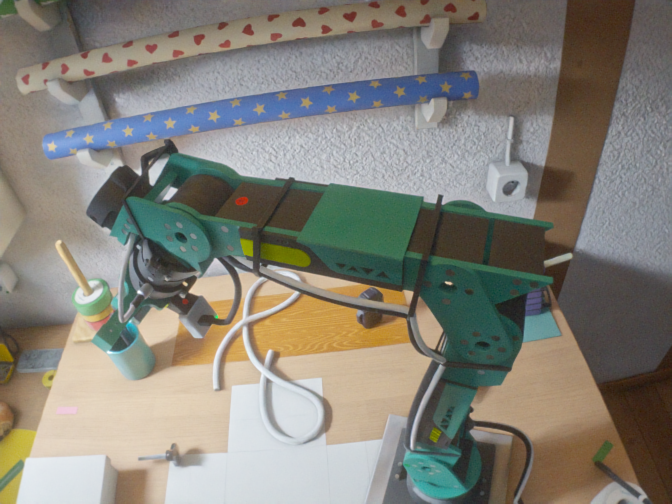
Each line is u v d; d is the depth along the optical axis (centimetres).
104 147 72.0
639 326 127.8
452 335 33.6
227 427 73.7
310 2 66.4
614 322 124.9
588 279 111.1
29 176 83.1
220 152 82.9
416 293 30.9
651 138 83.8
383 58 72.8
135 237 42.5
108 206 40.4
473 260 30.0
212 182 38.3
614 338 130.7
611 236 101.5
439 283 30.6
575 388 70.3
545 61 73.3
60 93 63.6
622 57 72.3
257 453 69.7
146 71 71.9
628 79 75.3
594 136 83.2
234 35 61.7
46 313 109.6
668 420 139.8
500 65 73.9
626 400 149.5
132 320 51.3
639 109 79.4
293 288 35.1
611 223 98.8
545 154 86.0
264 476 66.7
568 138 83.5
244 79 74.1
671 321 128.0
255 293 95.6
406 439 46.3
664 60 72.5
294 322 88.7
